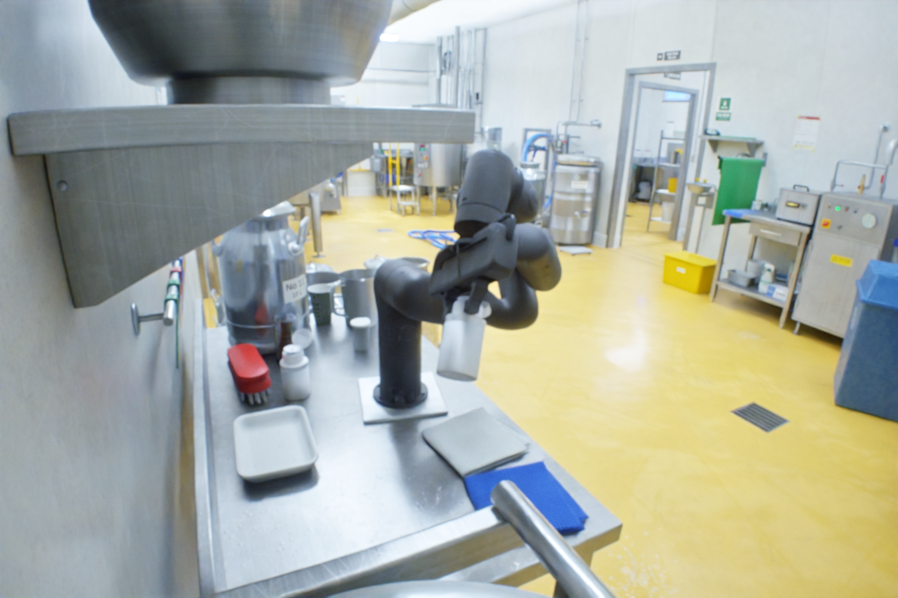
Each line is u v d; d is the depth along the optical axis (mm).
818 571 1617
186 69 399
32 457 268
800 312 3689
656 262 5807
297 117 367
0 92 271
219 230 440
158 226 415
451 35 8960
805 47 3812
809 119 3913
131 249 411
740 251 4739
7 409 246
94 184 381
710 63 4681
